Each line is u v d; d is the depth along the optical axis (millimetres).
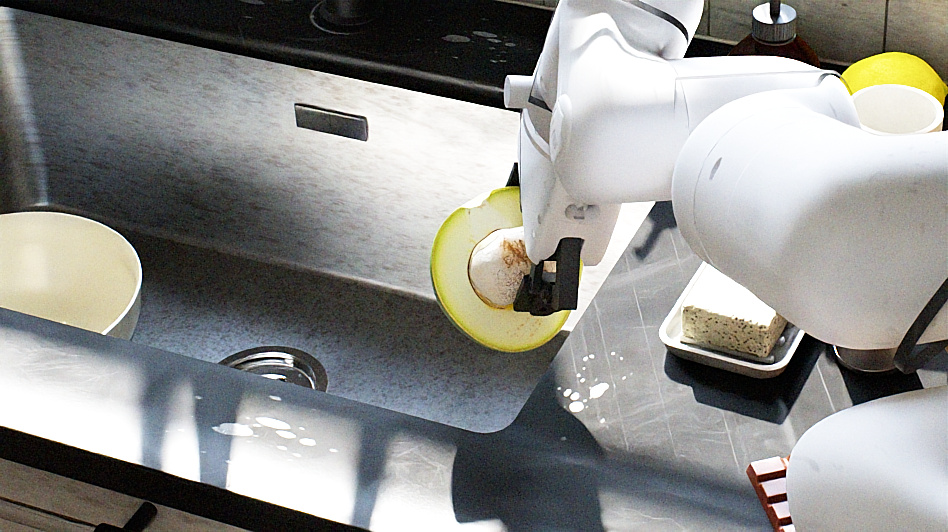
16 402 1294
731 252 821
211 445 1258
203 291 1808
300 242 1817
